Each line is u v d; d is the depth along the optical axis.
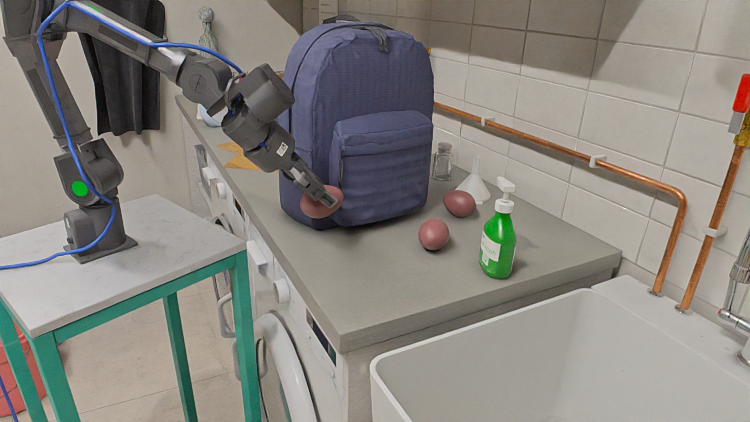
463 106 1.361
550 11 1.036
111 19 0.668
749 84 0.652
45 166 2.068
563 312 0.886
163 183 2.343
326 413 0.902
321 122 0.893
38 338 0.629
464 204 1.041
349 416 0.779
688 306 0.830
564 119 1.052
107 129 2.128
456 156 1.426
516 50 1.145
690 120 0.808
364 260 0.884
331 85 0.871
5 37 0.662
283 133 0.759
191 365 1.870
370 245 0.938
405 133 0.950
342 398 0.796
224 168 1.313
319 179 0.879
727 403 0.695
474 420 0.867
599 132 0.978
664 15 0.817
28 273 0.740
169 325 1.172
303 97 0.882
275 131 0.744
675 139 0.838
